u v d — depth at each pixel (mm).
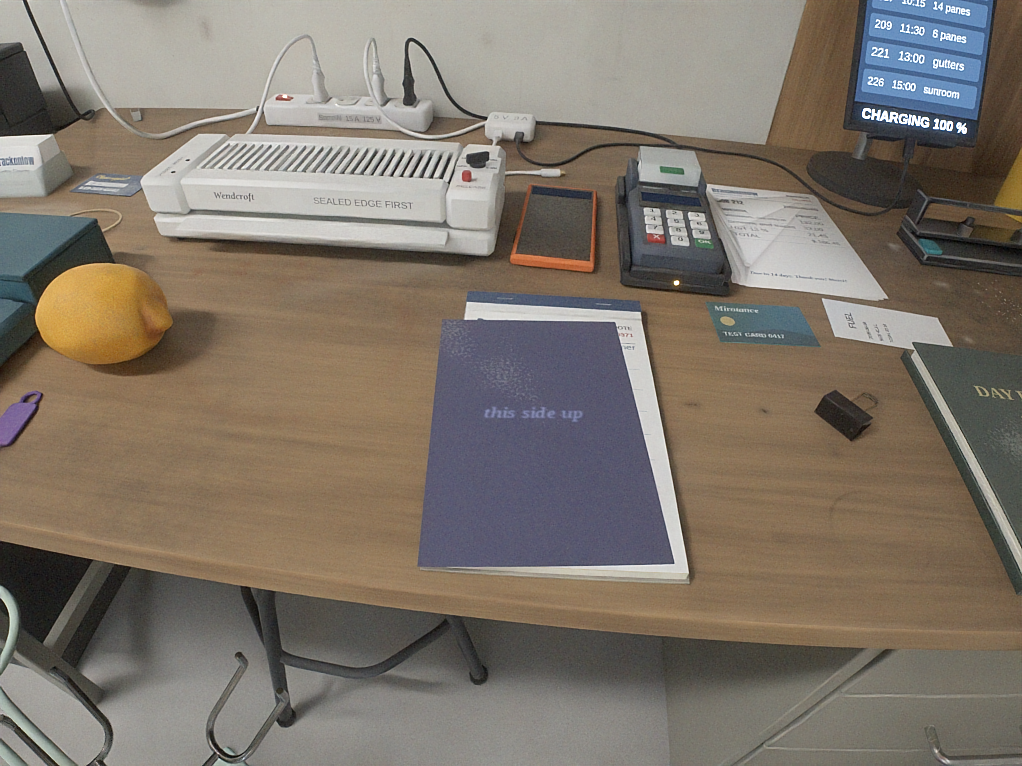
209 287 484
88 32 770
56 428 360
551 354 420
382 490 338
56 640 778
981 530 325
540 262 517
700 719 717
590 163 705
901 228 598
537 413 376
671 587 298
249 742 843
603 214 605
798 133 782
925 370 419
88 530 306
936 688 424
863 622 283
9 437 347
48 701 855
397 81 793
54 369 401
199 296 474
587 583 299
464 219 497
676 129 800
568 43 738
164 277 493
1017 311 508
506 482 334
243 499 328
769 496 343
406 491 338
